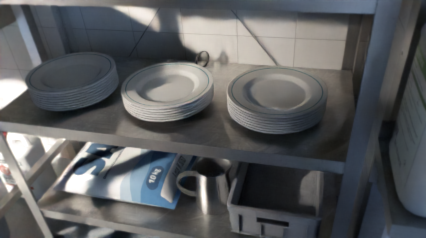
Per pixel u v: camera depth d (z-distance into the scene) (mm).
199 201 1140
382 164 660
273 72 996
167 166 1201
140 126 937
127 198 1170
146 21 1200
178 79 1035
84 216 1171
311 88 920
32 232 1381
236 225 1067
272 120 825
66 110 1019
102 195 1193
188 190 1162
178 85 1007
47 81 1040
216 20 1138
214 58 1217
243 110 850
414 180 531
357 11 600
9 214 1461
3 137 1070
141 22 1206
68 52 1354
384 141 711
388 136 716
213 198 1105
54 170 1659
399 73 658
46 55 1327
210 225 1113
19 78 1495
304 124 842
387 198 597
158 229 1112
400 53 665
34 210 1209
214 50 1200
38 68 1078
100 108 1017
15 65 1458
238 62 1204
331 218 1108
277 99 906
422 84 510
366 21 1029
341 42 1081
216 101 1012
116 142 927
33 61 1313
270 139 863
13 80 1510
